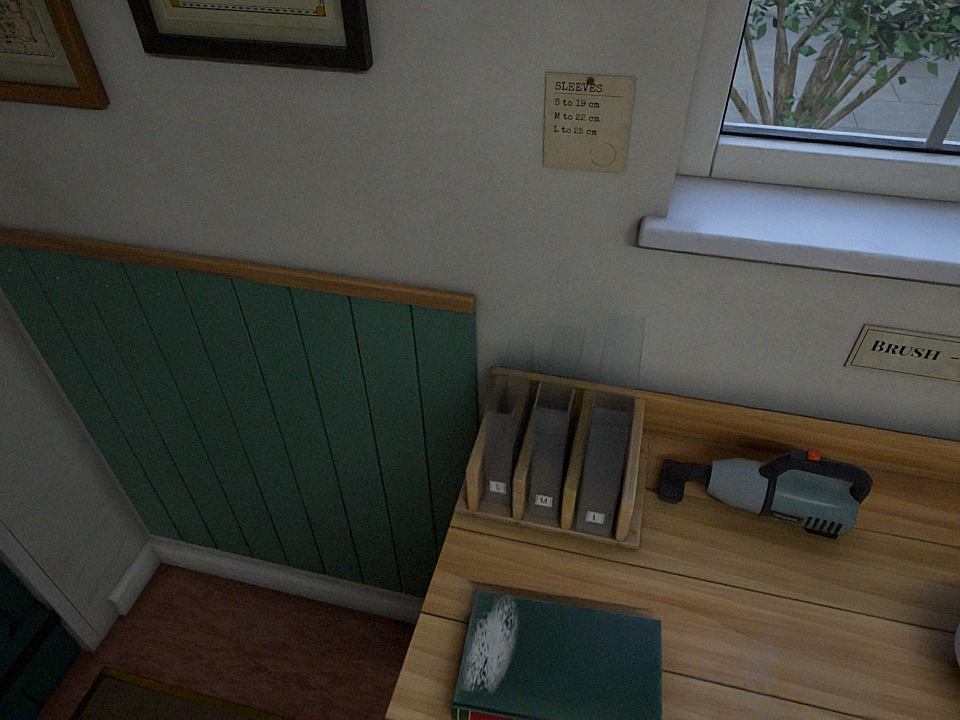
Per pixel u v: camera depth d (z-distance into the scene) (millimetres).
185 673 1686
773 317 910
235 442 1421
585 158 826
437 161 881
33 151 1042
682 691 769
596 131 800
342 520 1524
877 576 869
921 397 935
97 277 1183
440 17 760
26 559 1472
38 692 1599
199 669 1693
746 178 912
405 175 906
